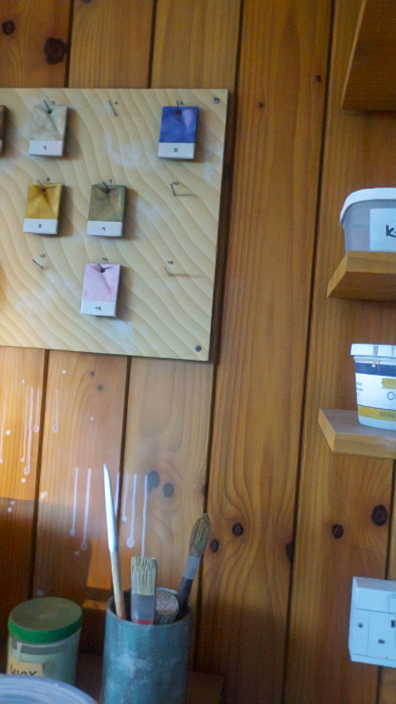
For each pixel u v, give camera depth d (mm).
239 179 702
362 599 643
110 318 712
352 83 600
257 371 697
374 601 641
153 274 704
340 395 682
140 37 722
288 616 692
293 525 690
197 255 696
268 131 697
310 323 691
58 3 739
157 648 565
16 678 481
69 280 720
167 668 570
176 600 606
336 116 685
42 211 713
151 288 704
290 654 688
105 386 726
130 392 721
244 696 697
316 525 685
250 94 701
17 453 743
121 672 569
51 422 737
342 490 681
